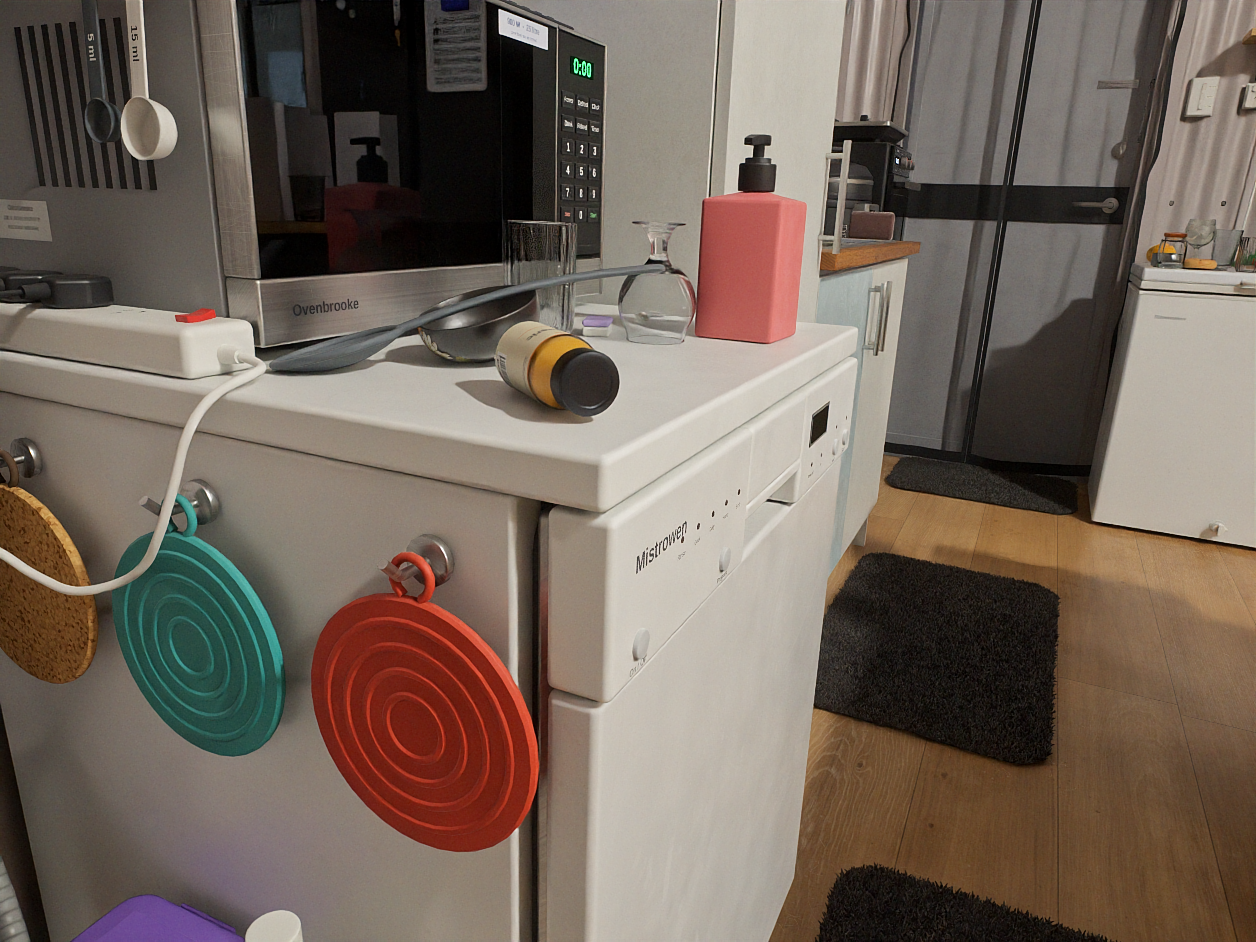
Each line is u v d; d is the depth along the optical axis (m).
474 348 0.593
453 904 0.537
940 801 1.454
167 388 0.534
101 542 0.611
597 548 0.422
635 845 0.534
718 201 0.758
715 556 0.570
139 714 0.646
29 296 0.573
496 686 0.441
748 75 0.988
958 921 1.196
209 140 0.562
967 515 2.870
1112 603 2.240
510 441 0.429
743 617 0.683
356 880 0.576
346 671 0.490
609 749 0.470
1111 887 1.278
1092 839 1.377
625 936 0.545
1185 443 2.635
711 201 0.761
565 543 0.430
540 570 0.454
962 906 1.218
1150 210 2.963
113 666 0.645
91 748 0.691
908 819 1.408
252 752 0.593
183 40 0.548
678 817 0.609
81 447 0.592
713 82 0.949
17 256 0.684
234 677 0.540
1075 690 1.815
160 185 0.590
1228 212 2.877
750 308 0.768
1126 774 1.543
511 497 0.438
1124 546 2.642
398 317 0.705
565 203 0.918
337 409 0.479
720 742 0.680
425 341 0.609
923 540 2.633
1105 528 2.793
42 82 0.618
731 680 0.681
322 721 0.511
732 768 0.730
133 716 0.650
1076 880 1.290
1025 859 1.329
